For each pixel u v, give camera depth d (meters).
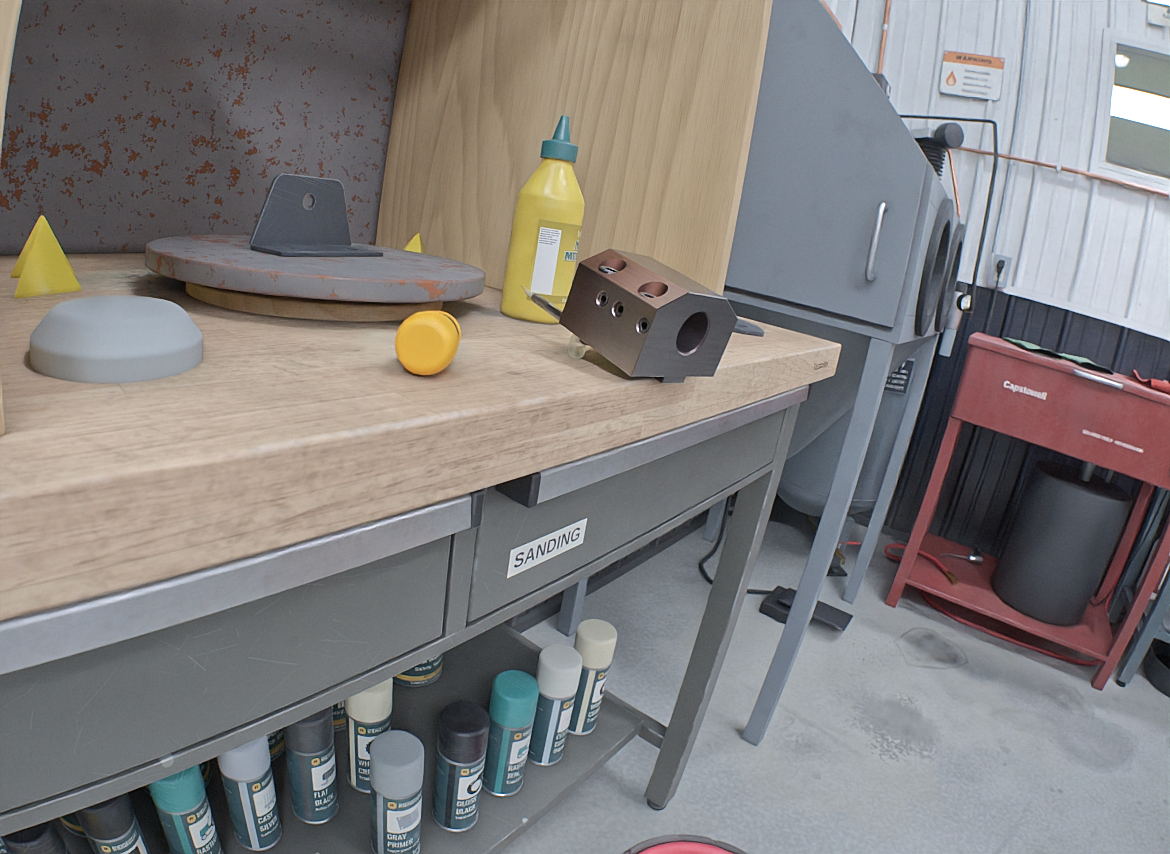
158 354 0.257
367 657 0.334
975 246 2.141
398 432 0.265
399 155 0.841
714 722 1.303
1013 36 1.909
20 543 0.149
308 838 0.682
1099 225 1.829
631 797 1.069
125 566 0.180
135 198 0.606
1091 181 1.821
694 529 2.254
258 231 0.482
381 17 0.774
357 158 0.823
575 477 0.399
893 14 2.184
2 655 0.152
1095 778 1.092
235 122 0.672
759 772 1.160
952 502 2.271
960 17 2.023
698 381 0.485
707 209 0.569
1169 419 1.304
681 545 2.134
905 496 2.410
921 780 1.140
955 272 1.511
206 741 0.259
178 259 0.387
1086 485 1.599
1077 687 1.466
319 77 0.737
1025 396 1.572
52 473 0.161
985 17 1.962
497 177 0.728
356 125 0.804
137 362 0.249
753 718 1.235
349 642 0.320
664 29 0.572
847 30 2.245
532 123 0.687
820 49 1.004
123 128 0.569
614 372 0.425
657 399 0.440
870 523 1.823
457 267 0.564
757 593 1.870
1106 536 1.520
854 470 1.070
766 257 1.123
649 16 0.580
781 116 1.069
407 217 0.840
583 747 0.951
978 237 2.129
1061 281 1.948
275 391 0.274
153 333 0.258
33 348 0.235
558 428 0.357
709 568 2.003
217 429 0.221
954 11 2.034
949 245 1.210
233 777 0.599
